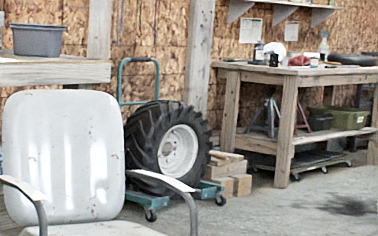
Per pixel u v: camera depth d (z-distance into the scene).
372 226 4.485
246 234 4.154
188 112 4.505
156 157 4.377
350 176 5.929
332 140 6.980
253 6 5.894
